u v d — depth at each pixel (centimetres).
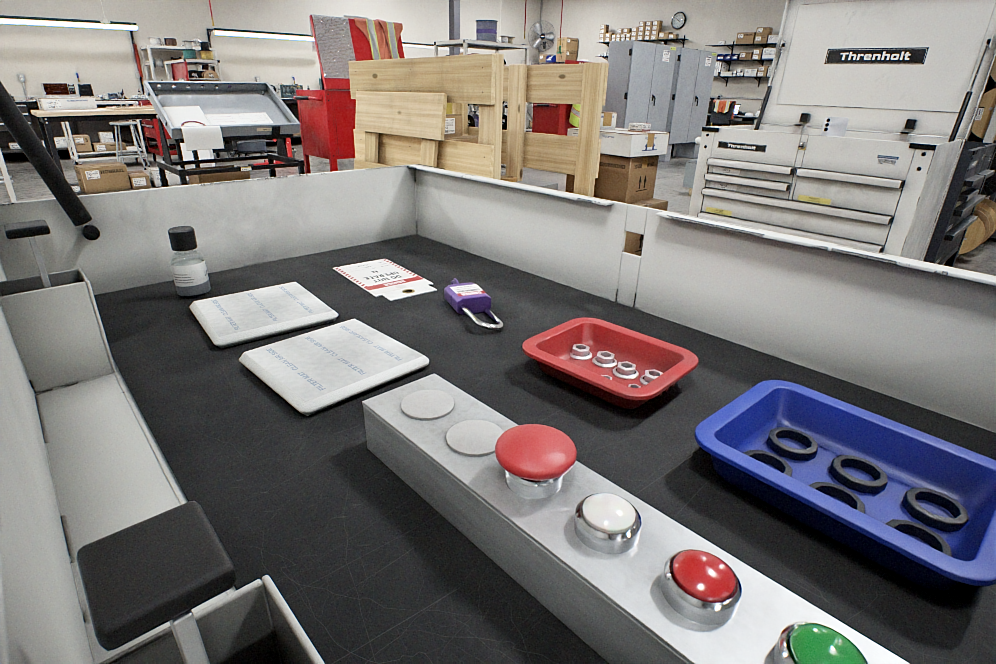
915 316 39.7
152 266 62.4
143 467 32.7
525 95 255.0
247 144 846.7
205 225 64.9
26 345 38.7
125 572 10.9
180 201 62.2
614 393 37.4
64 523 28.3
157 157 884.7
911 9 197.6
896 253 175.1
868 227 179.4
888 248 176.4
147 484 31.3
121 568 10.9
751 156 201.6
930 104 199.5
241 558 26.3
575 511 23.7
